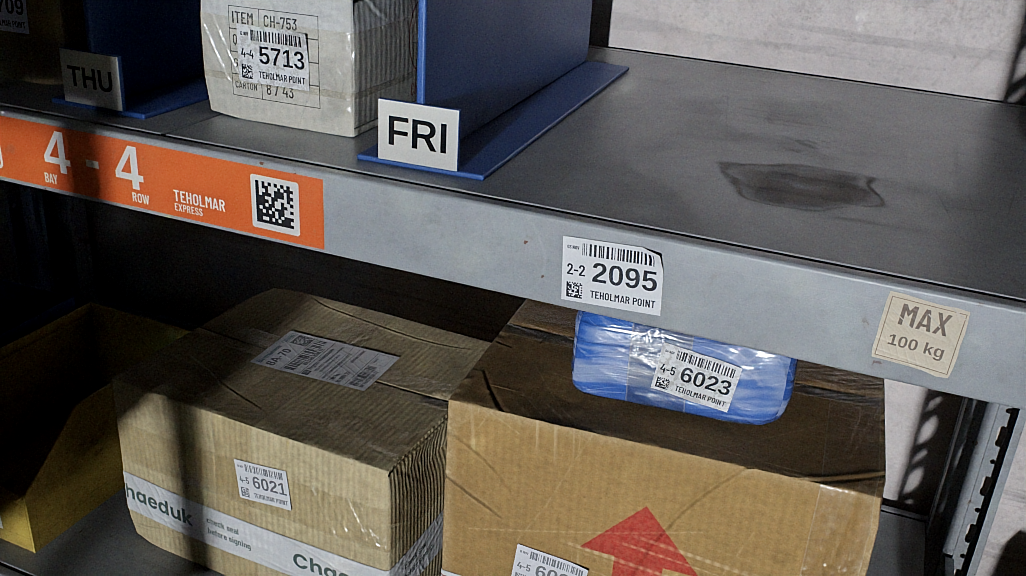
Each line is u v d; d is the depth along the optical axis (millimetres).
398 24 714
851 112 846
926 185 668
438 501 920
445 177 623
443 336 1037
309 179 625
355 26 660
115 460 1048
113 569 952
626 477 721
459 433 755
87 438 1001
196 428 893
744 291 542
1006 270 535
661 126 766
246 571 936
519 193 604
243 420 870
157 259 1439
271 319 1051
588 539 753
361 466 821
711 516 710
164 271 1443
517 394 762
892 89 946
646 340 721
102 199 700
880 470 692
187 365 951
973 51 934
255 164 637
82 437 994
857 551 684
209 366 953
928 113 861
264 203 645
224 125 702
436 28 610
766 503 692
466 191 602
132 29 730
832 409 766
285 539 892
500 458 751
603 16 1058
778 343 545
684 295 556
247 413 881
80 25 767
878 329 521
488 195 598
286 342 1007
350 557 866
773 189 638
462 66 661
